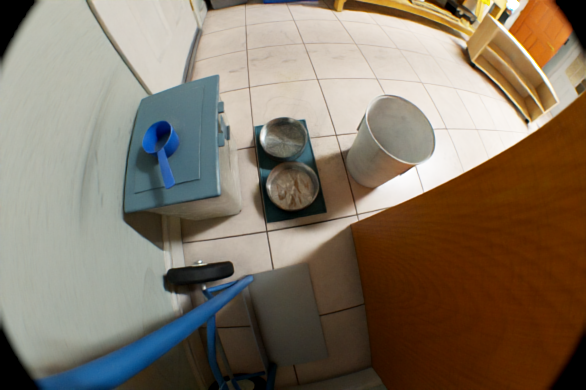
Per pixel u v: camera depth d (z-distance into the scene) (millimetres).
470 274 174
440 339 213
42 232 122
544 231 72
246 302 523
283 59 859
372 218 475
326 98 796
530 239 89
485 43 733
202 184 356
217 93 415
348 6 1092
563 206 50
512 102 988
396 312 374
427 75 899
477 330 141
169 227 563
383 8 1144
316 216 666
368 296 550
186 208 436
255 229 649
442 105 839
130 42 325
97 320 189
